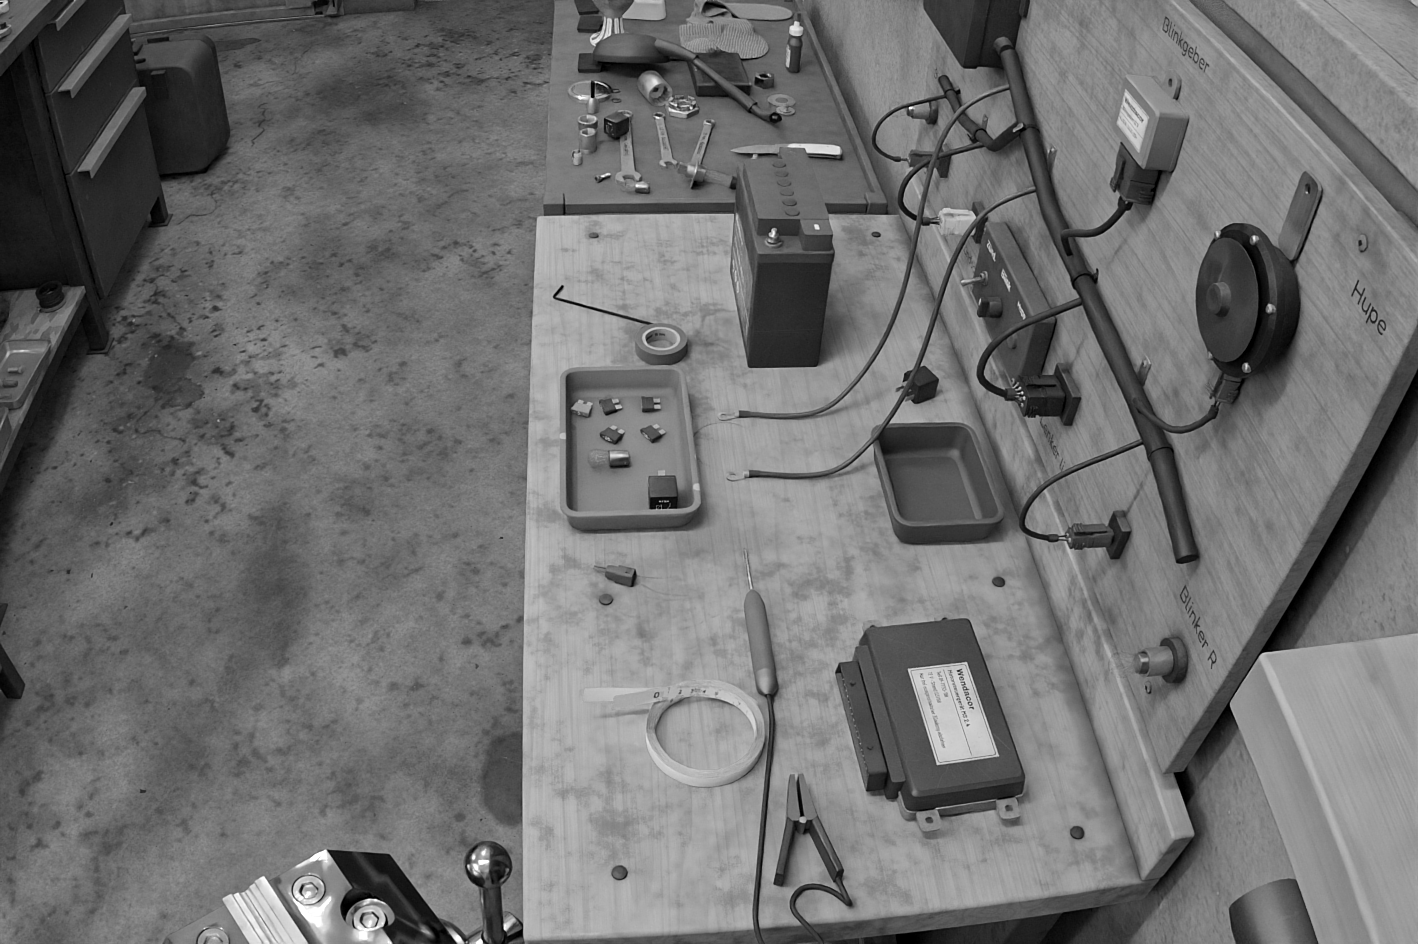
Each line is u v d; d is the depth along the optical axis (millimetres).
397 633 2024
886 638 927
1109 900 828
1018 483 1078
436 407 2461
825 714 914
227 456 2318
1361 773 126
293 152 3245
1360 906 113
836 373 1223
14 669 1821
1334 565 633
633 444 1123
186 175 3143
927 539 1045
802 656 955
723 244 1389
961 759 846
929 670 906
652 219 1421
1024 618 995
